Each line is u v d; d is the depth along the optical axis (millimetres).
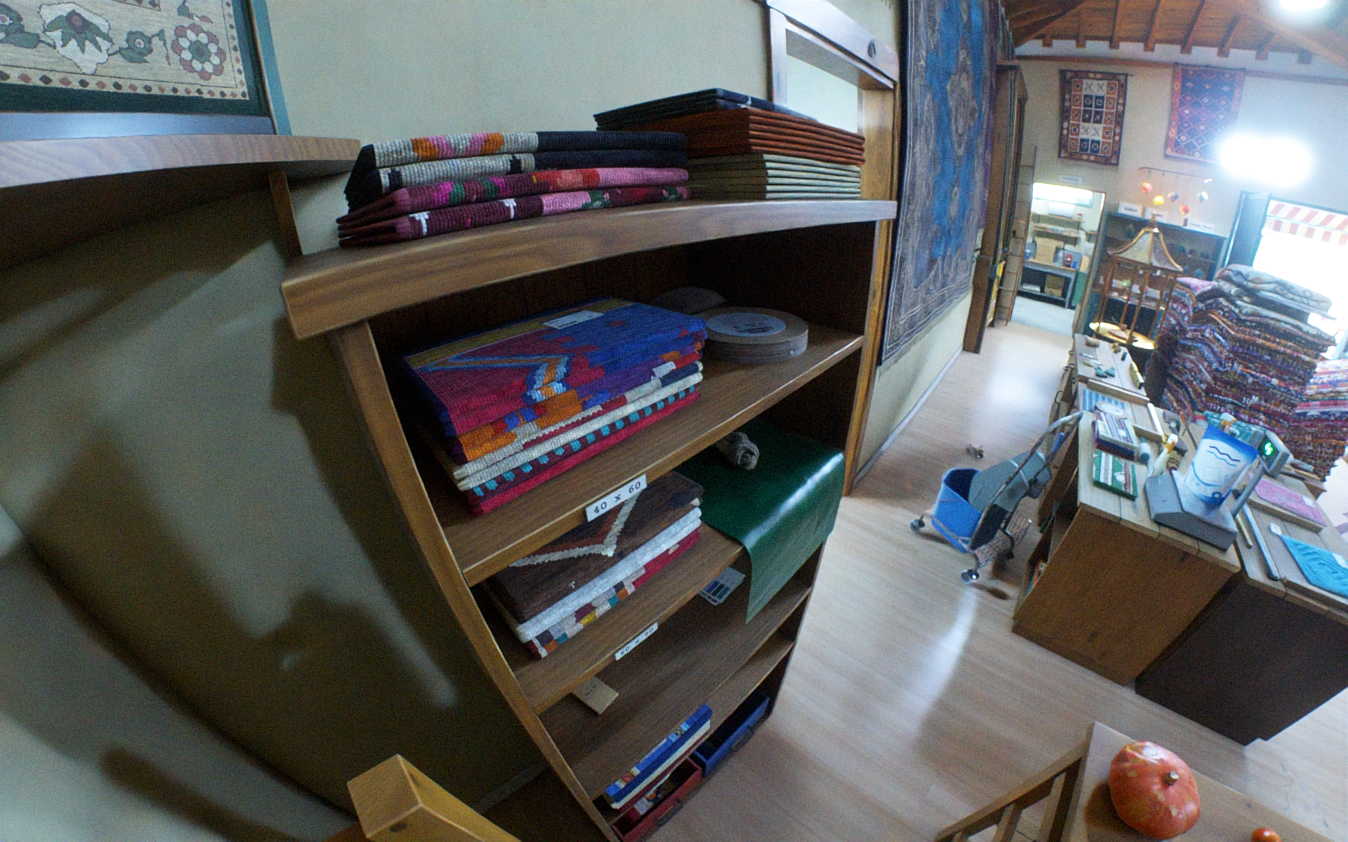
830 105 1902
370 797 200
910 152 1709
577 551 494
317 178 476
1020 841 647
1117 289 4239
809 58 1248
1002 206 3728
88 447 344
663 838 1095
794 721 1438
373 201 289
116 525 385
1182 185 3105
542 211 322
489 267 229
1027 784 665
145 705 380
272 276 479
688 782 1090
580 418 405
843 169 538
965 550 1909
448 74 538
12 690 187
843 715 1425
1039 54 3789
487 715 1042
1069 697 1214
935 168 2051
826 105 1917
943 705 1364
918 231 2090
